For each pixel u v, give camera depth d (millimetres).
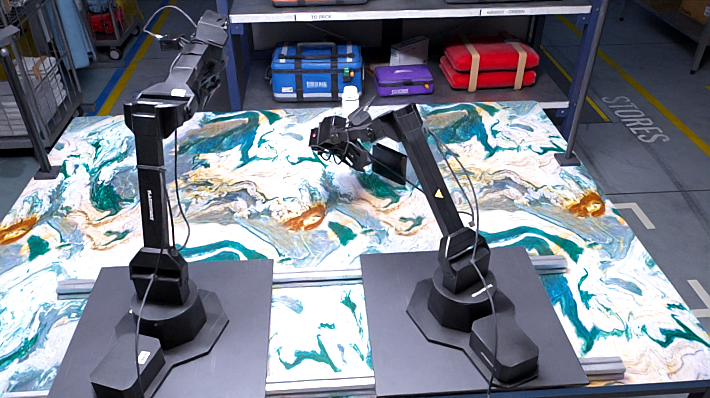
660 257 2471
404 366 1058
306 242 1404
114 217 1491
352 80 2449
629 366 1099
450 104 2007
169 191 1586
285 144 1790
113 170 1675
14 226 1463
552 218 1476
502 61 2519
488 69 2542
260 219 1480
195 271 1269
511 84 2593
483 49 2555
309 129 1867
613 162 3094
